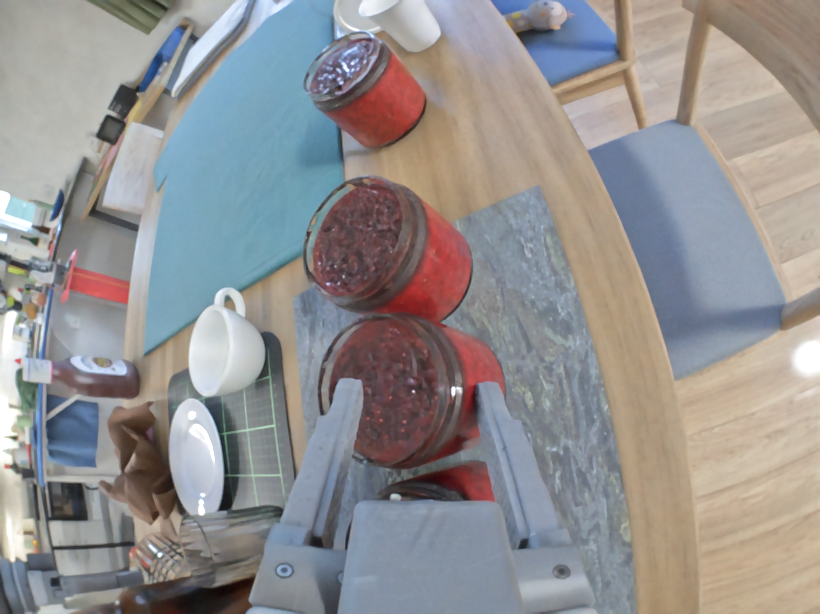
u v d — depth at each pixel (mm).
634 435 192
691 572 148
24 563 184
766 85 671
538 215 251
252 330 354
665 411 185
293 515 101
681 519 163
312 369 334
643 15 923
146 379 564
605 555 180
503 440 140
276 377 359
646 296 205
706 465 669
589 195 235
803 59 164
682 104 413
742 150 723
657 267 448
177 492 416
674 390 185
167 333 524
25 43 949
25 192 1938
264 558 75
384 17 300
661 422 185
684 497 166
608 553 179
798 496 500
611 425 200
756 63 687
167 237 611
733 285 384
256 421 365
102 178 1559
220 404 407
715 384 701
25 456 1256
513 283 252
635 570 168
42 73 1197
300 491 111
